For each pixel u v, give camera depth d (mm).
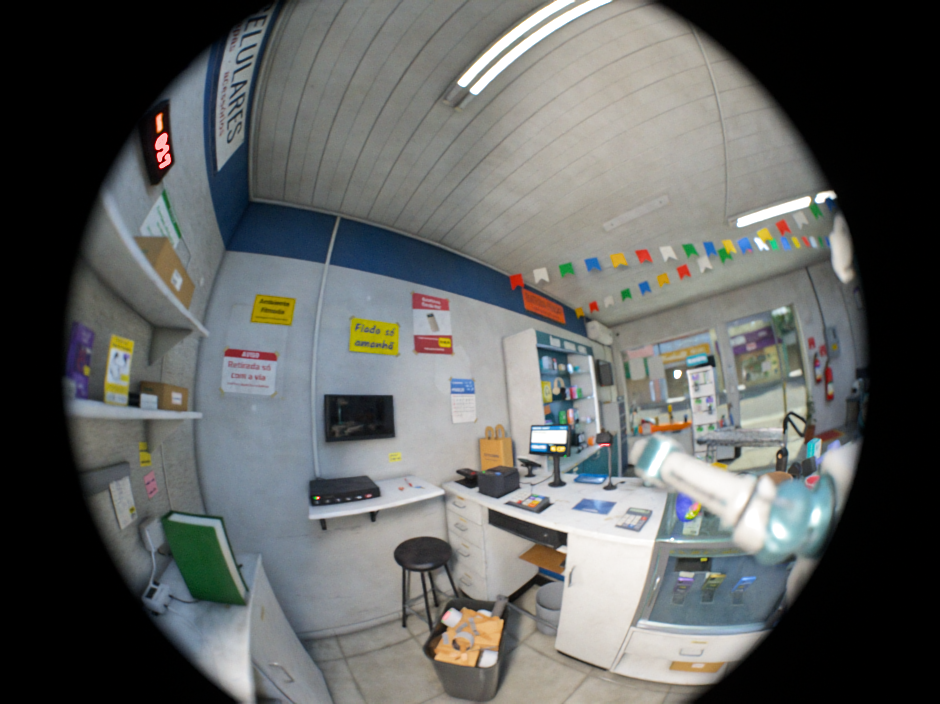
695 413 1495
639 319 3592
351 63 330
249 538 592
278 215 951
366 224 1341
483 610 685
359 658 480
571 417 2210
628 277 2207
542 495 997
